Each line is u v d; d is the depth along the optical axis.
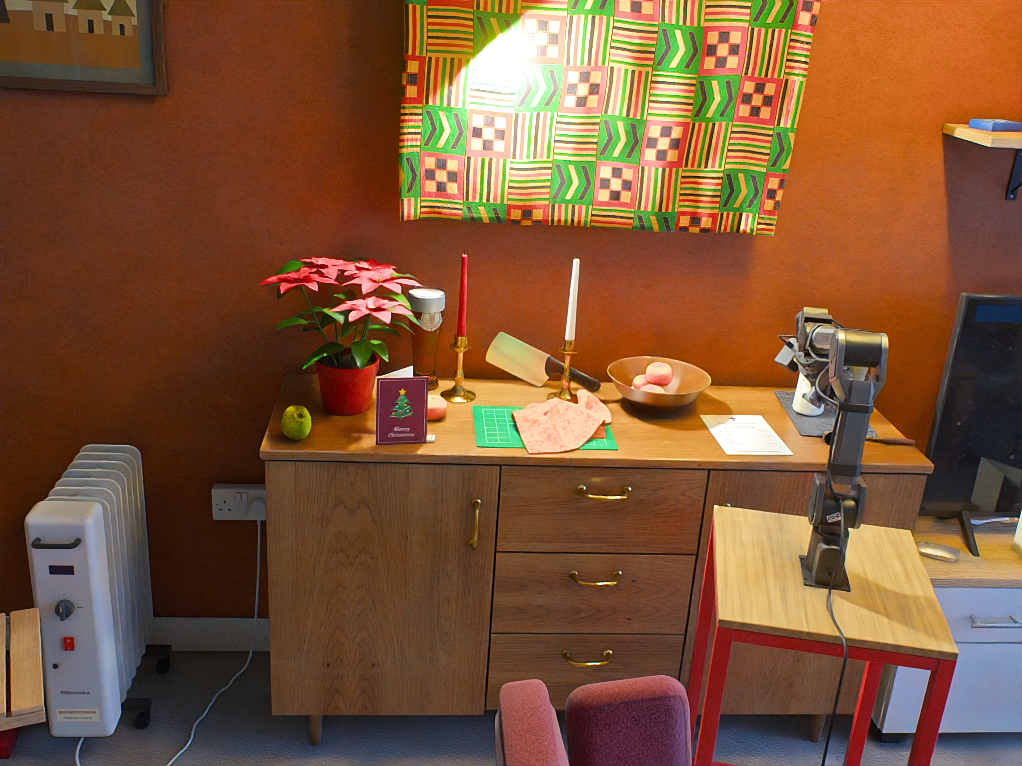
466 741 2.475
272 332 2.445
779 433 2.305
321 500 2.120
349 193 2.339
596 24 2.162
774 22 2.190
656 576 2.251
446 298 2.447
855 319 2.549
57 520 2.104
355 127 2.287
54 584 2.152
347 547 2.165
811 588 1.787
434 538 2.174
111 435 2.509
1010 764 2.517
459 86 2.189
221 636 2.724
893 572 1.854
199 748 2.398
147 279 2.375
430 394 2.394
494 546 2.193
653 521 2.200
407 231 2.381
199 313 2.414
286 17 2.192
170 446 2.531
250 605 2.714
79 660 2.224
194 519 2.609
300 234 2.364
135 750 2.379
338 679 2.285
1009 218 2.483
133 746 2.391
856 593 1.780
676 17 2.172
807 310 2.074
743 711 2.406
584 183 2.285
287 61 2.225
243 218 2.341
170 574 2.662
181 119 2.252
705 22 2.181
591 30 2.165
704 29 2.186
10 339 2.402
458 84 2.188
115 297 2.385
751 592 1.763
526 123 2.226
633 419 2.329
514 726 0.990
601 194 2.296
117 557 2.314
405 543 2.173
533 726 0.987
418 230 2.382
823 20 2.280
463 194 2.271
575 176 2.278
